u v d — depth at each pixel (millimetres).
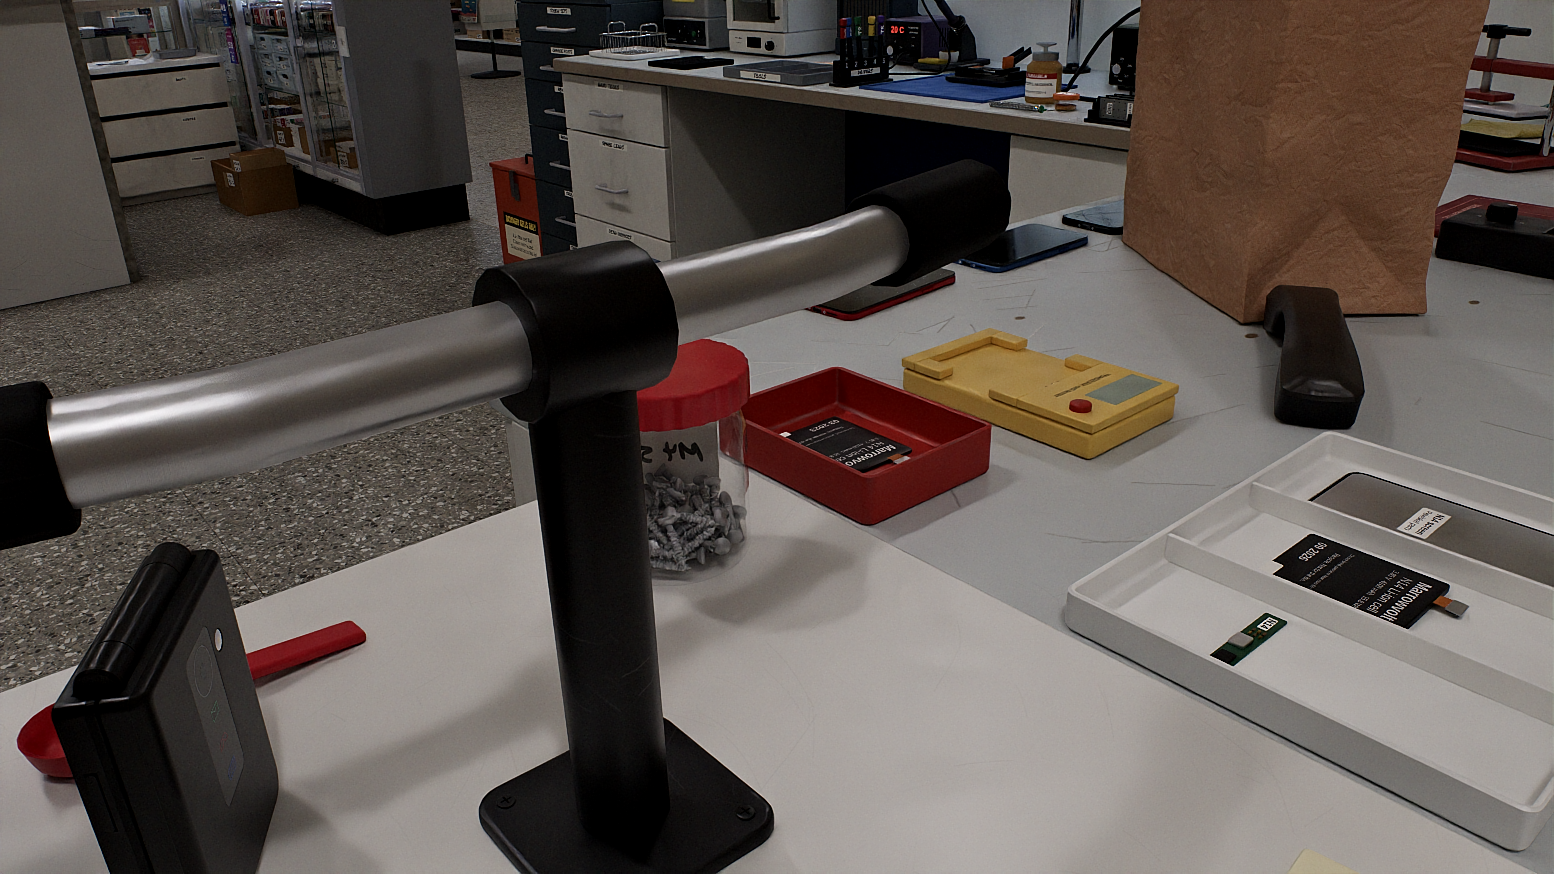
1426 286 938
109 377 3285
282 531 2388
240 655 328
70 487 207
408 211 4799
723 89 2397
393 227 4777
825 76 2262
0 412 200
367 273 4238
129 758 261
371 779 359
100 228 4095
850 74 2208
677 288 279
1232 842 324
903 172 2895
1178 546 529
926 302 929
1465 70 793
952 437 652
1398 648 458
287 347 3484
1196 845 323
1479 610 490
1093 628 481
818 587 458
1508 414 693
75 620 2085
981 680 398
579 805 327
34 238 3966
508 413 806
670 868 314
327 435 230
